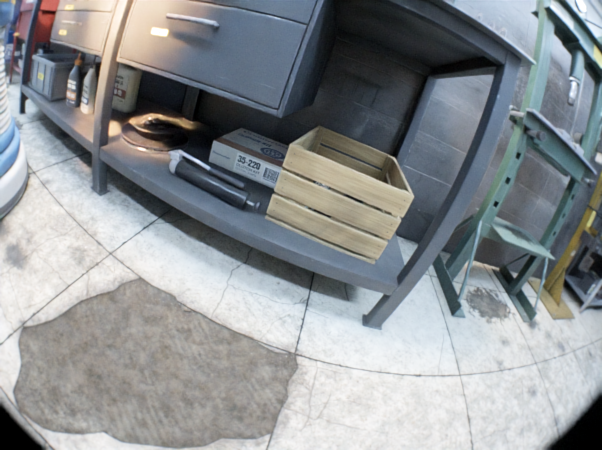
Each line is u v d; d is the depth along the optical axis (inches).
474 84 42.19
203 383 14.08
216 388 14.07
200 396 12.68
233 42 21.40
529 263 35.48
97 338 12.67
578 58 22.85
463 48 23.70
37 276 13.07
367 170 42.84
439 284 38.45
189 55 22.44
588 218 32.60
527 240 33.47
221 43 21.61
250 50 21.31
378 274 25.52
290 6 19.73
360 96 47.79
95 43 24.45
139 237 27.31
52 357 7.53
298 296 28.85
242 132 45.62
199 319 20.80
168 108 56.25
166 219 33.02
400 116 47.14
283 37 20.53
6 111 16.00
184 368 14.78
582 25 19.85
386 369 19.88
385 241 26.30
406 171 49.37
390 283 24.40
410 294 34.32
